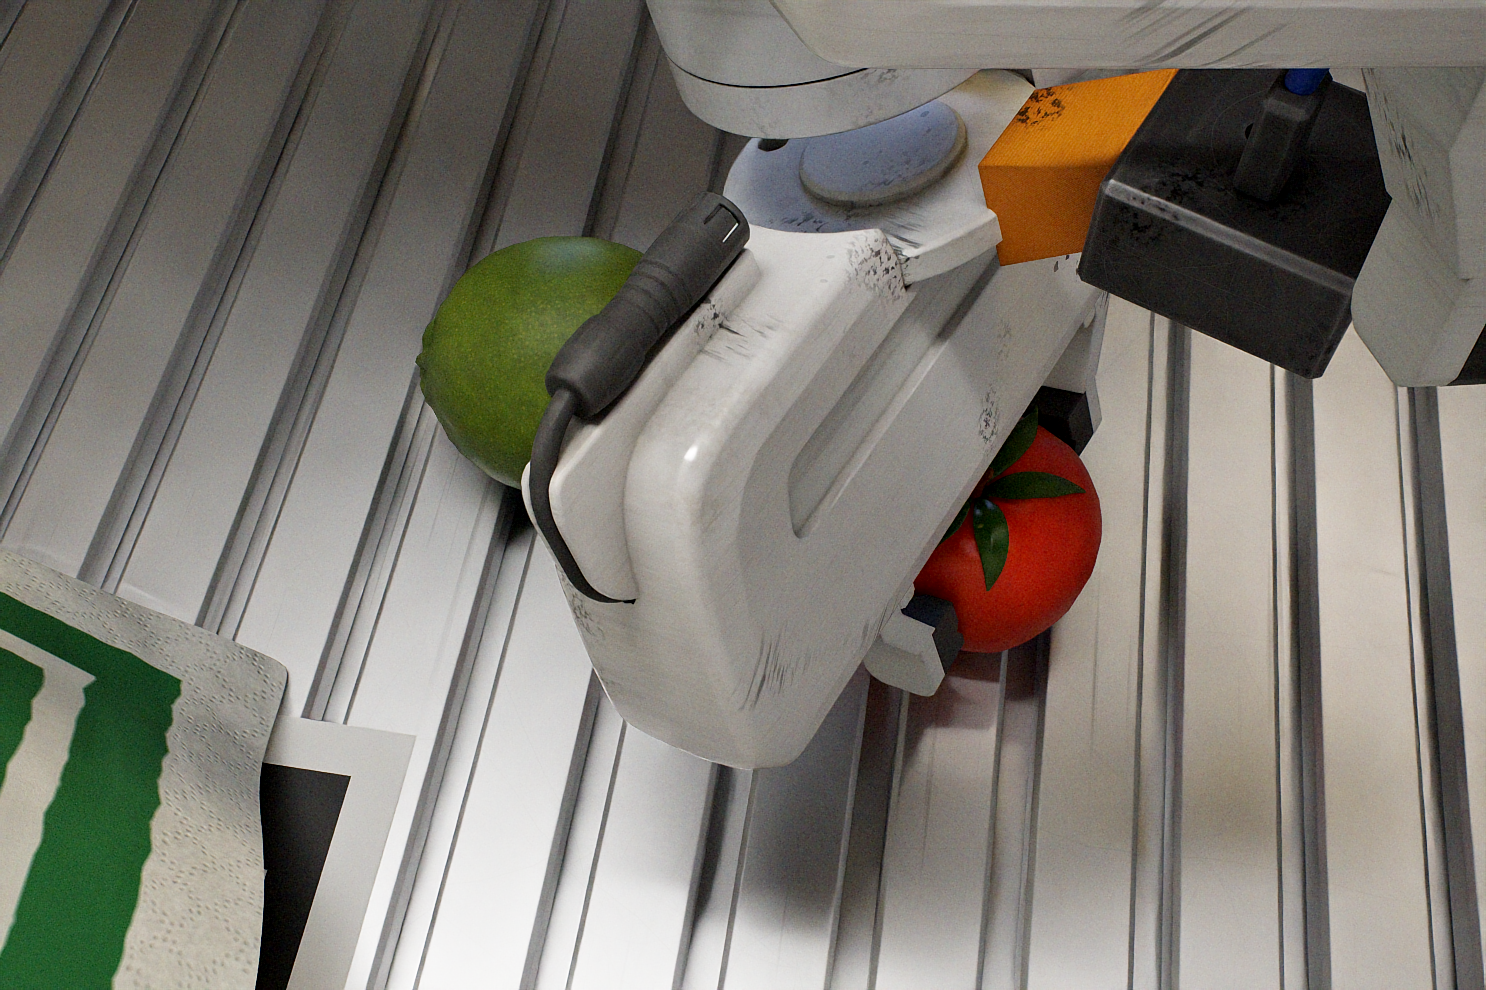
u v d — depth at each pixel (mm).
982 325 306
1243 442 412
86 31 480
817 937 345
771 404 254
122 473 402
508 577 402
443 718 370
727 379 252
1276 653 382
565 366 238
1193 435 413
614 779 363
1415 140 171
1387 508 402
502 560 404
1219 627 384
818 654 282
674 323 255
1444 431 414
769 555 263
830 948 344
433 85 472
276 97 468
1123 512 400
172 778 309
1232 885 352
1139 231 248
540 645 379
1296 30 140
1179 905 350
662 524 247
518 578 402
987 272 307
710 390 251
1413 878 354
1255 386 421
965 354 303
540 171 455
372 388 416
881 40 134
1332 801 363
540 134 462
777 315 259
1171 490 418
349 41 480
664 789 361
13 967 260
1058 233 269
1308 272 236
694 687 268
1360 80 478
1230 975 342
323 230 443
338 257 440
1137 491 404
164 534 393
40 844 274
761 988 339
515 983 339
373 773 362
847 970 353
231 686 359
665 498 246
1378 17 141
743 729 271
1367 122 253
